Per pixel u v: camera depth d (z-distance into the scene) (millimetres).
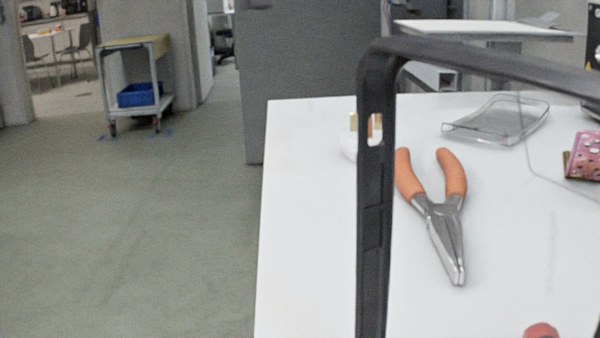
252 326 1558
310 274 270
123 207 2463
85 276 1856
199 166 2973
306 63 2727
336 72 2749
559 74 60
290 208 350
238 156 3107
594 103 53
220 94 4863
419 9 915
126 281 1822
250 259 1951
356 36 2673
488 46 765
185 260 1960
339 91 2791
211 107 4371
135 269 1903
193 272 1875
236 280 1814
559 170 387
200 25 4567
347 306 241
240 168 2907
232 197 2523
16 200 2600
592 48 488
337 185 384
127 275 1862
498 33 570
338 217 333
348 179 394
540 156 420
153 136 3626
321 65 2732
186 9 4072
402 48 89
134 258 1984
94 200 2561
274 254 292
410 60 101
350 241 302
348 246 296
